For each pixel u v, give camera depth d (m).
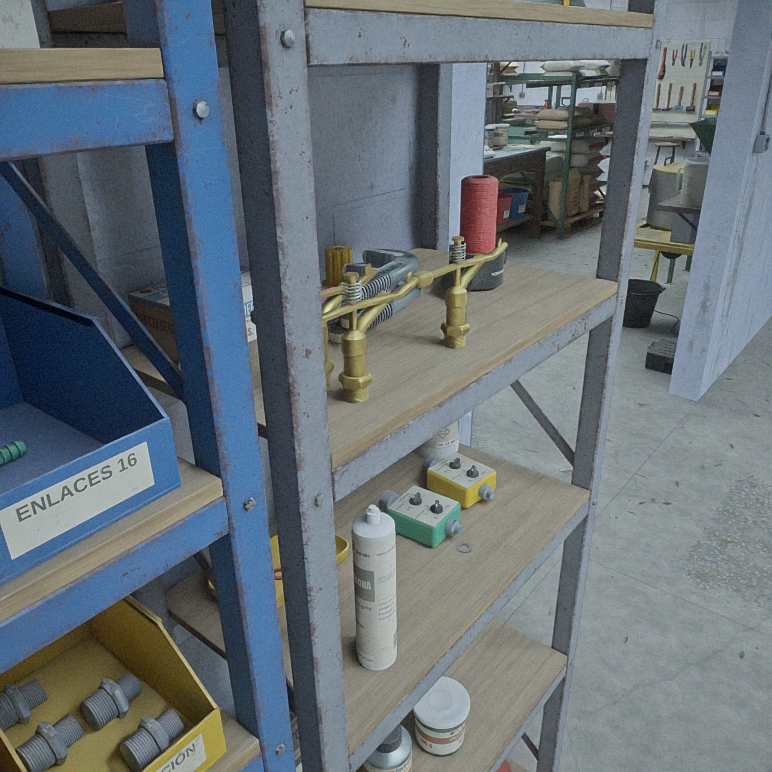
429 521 1.062
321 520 0.608
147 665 0.695
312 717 0.705
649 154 9.285
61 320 0.541
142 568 0.491
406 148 1.177
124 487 0.478
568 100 9.724
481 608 0.957
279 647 0.643
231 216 0.470
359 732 0.777
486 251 0.993
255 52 0.436
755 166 3.160
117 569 0.474
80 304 0.738
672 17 8.543
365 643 0.839
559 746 1.517
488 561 1.038
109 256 0.804
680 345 3.463
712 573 2.339
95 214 0.778
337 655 0.689
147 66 0.397
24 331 0.593
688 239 4.022
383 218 1.175
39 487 0.427
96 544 0.459
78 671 0.733
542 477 1.243
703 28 8.372
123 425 0.539
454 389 0.736
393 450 0.671
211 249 0.464
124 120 0.394
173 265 0.473
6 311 0.601
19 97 0.348
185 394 0.523
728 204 3.099
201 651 1.105
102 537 0.466
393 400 0.691
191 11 0.407
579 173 6.884
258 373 0.757
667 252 4.377
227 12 0.440
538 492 1.201
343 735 0.741
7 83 0.344
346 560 1.047
